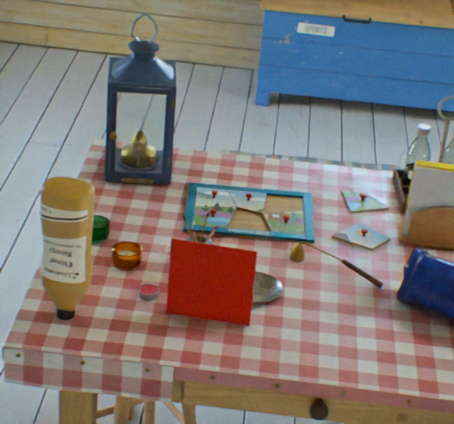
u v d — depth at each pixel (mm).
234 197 2497
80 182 1956
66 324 2048
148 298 2130
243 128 4617
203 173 2607
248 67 5169
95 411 2166
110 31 5144
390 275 2284
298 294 2195
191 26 5098
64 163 4219
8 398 3020
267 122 4685
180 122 4617
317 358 2019
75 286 1999
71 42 5187
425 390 1965
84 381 1998
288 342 2054
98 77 4951
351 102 4936
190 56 5168
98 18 5119
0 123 4471
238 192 2519
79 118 4571
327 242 2378
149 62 2444
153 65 2444
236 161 2675
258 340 2052
